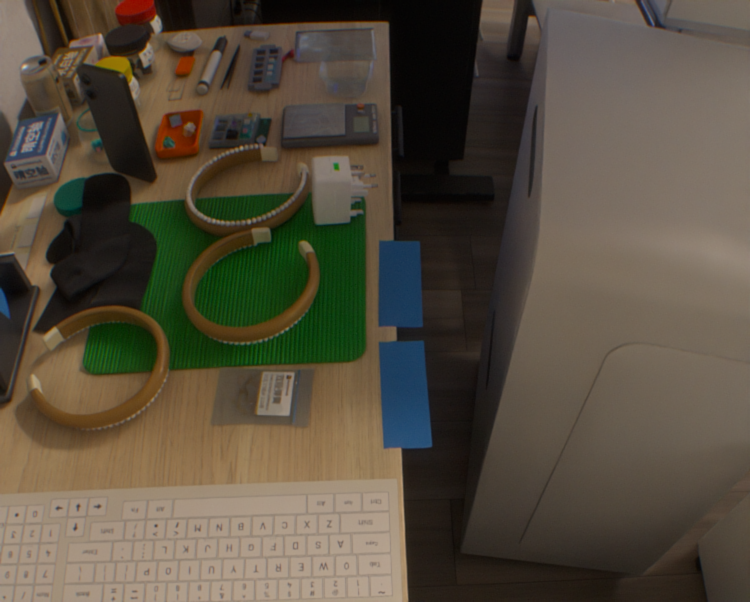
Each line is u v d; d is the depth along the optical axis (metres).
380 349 0.737
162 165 0.828
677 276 0.652
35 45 0.864
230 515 0.653
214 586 0.626
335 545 0.651
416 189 1.779
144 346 0.715
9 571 0.612
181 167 0.828
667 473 0.993
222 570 0.632
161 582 0.623
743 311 0.668
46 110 0.807
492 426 0.947
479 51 2.136
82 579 0.616
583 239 0.646
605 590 1.442
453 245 1.764
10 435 0.666
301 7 1.337
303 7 1.338
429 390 1.588
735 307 0.666
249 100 0.889
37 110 0.805
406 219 1.788
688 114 0.744
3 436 0.665
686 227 0.664
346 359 0.727
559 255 0.648
